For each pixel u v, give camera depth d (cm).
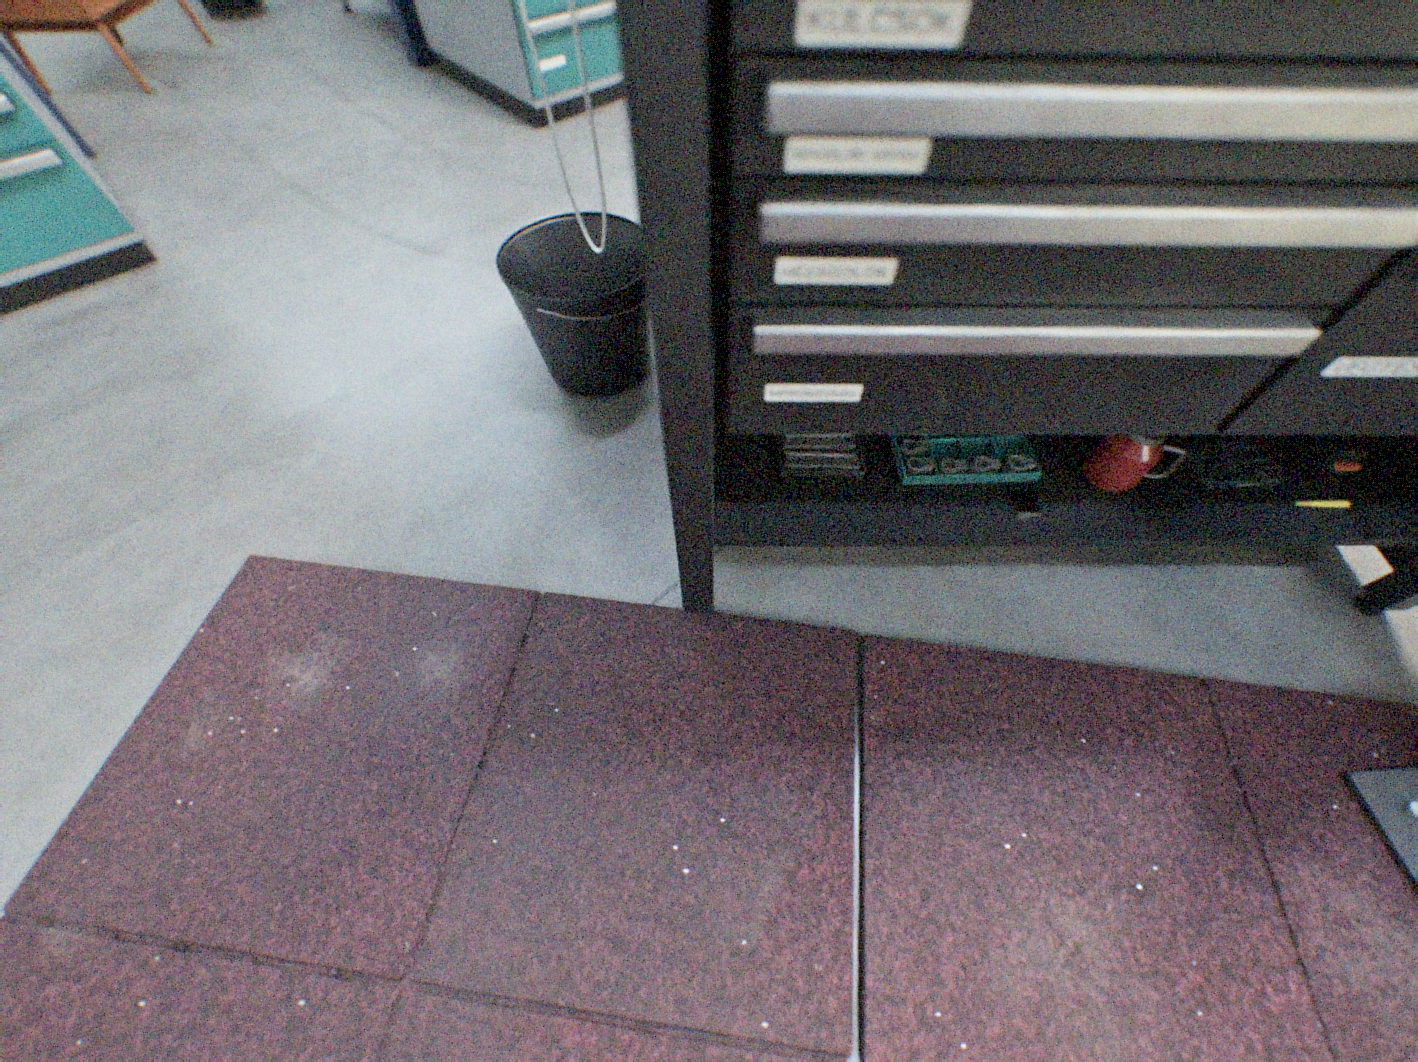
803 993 65.7
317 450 112.9
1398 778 78.2
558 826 74.8
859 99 33.8
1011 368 53.6
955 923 69.5
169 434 114.7
